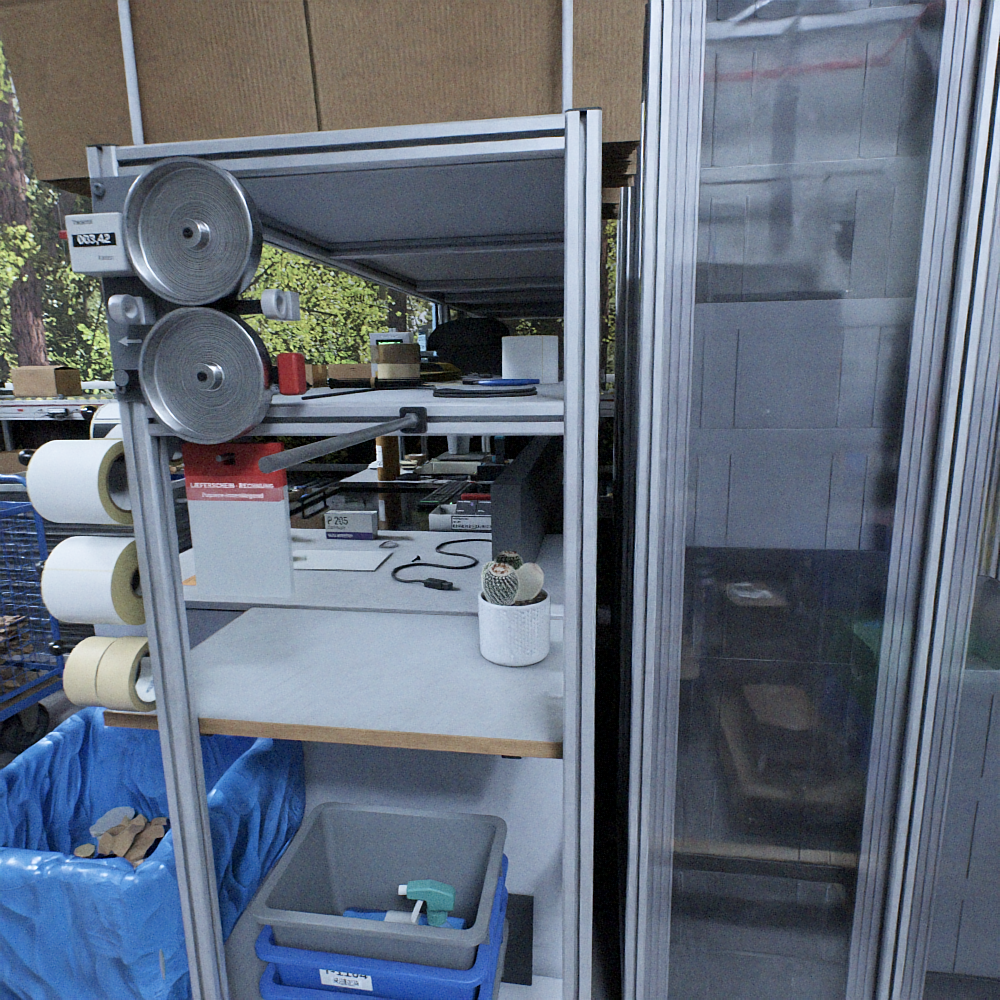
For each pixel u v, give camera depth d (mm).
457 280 2100
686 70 1102
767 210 1174
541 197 1079
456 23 807
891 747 1265
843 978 1431
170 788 980
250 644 1274
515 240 1391
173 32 854
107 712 1032
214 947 1044
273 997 1122
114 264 777
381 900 1363
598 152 727
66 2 861
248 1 829
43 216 4521
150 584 920
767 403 1237
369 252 1433
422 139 756
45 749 1380
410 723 983
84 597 890
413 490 2832
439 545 1892
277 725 989
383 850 1354
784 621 1306
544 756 933
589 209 739
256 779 1304
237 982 1290
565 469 801
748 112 1150
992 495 1820
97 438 994
